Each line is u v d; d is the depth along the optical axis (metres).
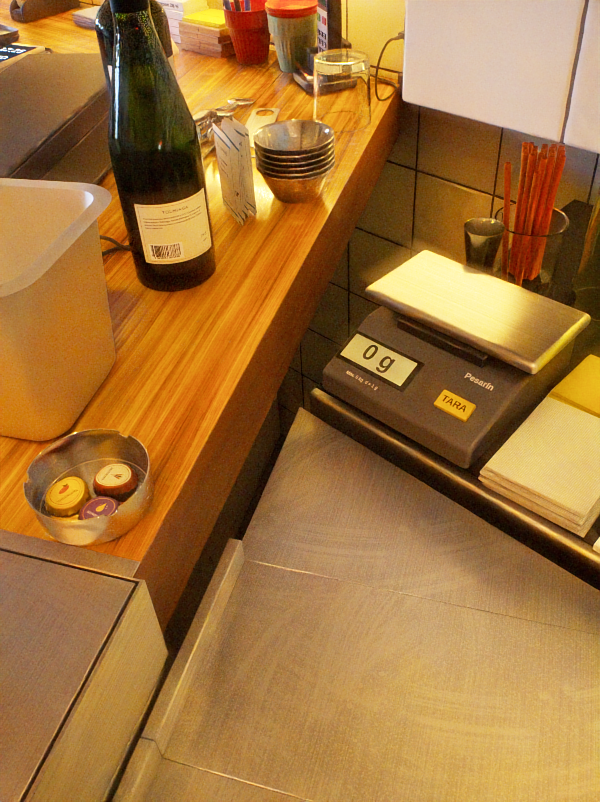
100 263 0.554
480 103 0.564
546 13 0.493
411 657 0.537
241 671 0.535
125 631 0.438
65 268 0.504
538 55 0.512
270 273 0.723
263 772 0.480
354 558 0.606
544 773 0.470
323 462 0.691
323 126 0.824
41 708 0.394
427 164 1.189
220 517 1.609
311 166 0.787
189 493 0.531
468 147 1.117
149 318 0.674
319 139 0.830
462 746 0.486
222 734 0.500
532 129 0.545
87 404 0.587
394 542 0.617
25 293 0.462
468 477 0.647
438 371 0.679
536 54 0.513
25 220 0.570
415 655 0.538
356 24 1.145
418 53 0.580
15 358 0.486
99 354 0.580
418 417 0.662
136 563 0.465
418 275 0.744
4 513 0.504
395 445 0.687
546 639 0.542
